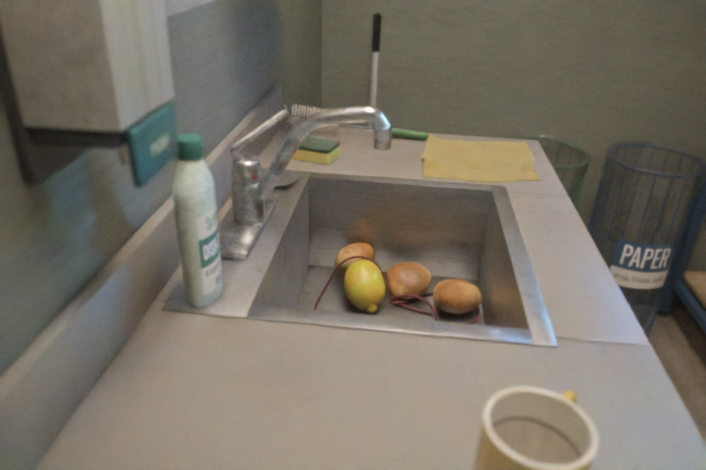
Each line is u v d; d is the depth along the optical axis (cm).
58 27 41.5
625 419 57.1
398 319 70.0
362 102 211.0
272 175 85.0
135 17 45.6
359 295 100.5
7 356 48.2
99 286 58.5
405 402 58.1
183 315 69.7
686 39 189.6
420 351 65.2
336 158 118.1
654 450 53.8
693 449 54.0
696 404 188.2
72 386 54.5
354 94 209.9
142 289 68.1
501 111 207.1
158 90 50.9
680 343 216.4
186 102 82.7
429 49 199.8
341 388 59.6
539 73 199.6
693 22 187.1
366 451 52.5
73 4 40.6
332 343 66.0
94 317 57.5
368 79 206.9
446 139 131.9
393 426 55.3
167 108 52.3
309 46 178.7
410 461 51.7
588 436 43.3
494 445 41.8
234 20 101.8
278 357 63.5
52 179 52.4
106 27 41.4
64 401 53.3
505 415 47.5
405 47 200.3
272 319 69.1
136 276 66.2
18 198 47.9
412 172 113.3
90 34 41.5
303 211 105.6
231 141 98.9
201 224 65.7
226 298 72.6
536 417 47.6
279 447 52.6
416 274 105.7
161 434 53.4
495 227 99.0
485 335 67.8
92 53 42.1
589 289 77.9
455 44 198.1
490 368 63.1
